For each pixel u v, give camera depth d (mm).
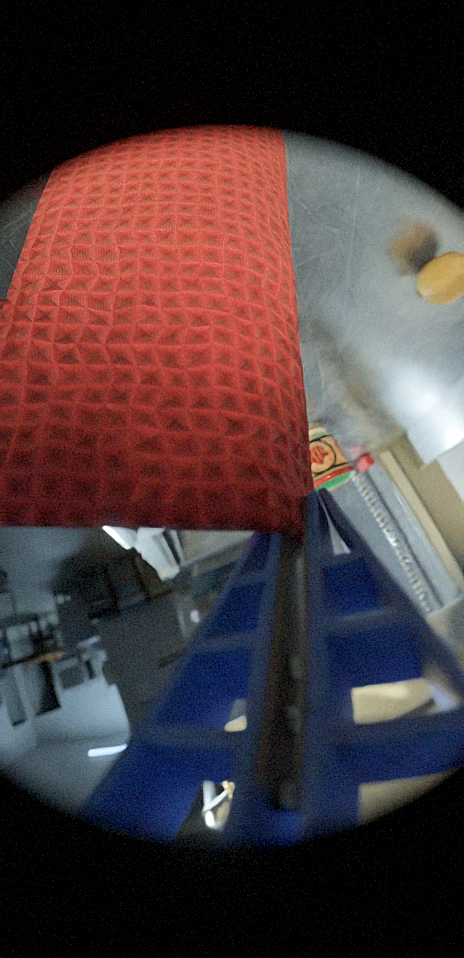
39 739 6892
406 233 227
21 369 61
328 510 61
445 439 679
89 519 50
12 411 57
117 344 68
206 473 59
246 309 76
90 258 75
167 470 58
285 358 79
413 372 481
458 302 344
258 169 91
